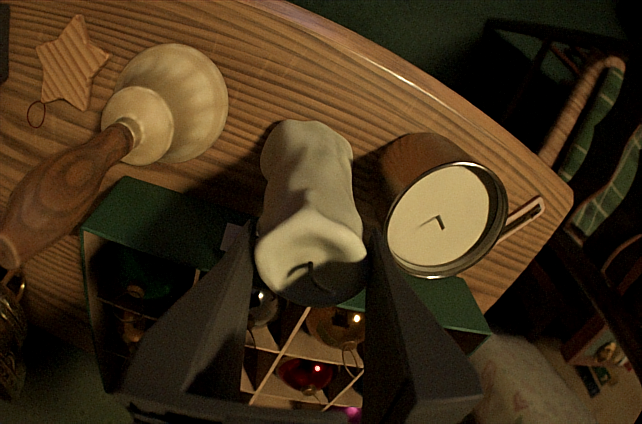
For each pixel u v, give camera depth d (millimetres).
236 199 236
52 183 77
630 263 916
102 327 236
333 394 294
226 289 102
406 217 192
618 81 369
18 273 255
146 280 193
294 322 231
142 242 174
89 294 193
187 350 81
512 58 817
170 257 175
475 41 796
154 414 72
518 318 1348
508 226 255
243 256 119
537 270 729
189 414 67
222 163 221
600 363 567
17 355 188
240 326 122
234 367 116
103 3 151
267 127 209
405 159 191
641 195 268
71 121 193
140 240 175
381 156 217
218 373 96
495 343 903
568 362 507
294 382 263
